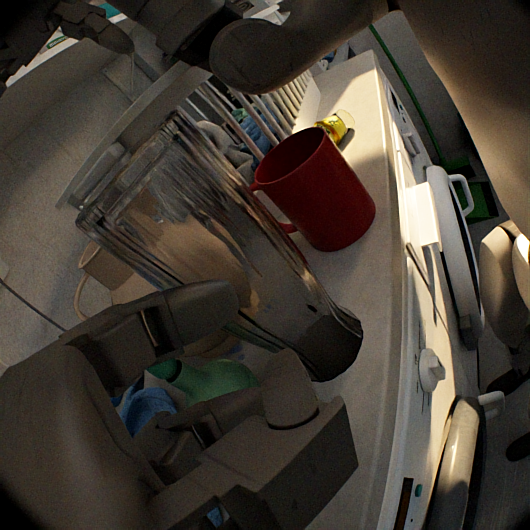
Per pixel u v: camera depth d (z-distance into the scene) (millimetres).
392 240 297
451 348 499
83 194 377
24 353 475
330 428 73
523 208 217
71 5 157
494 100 146
